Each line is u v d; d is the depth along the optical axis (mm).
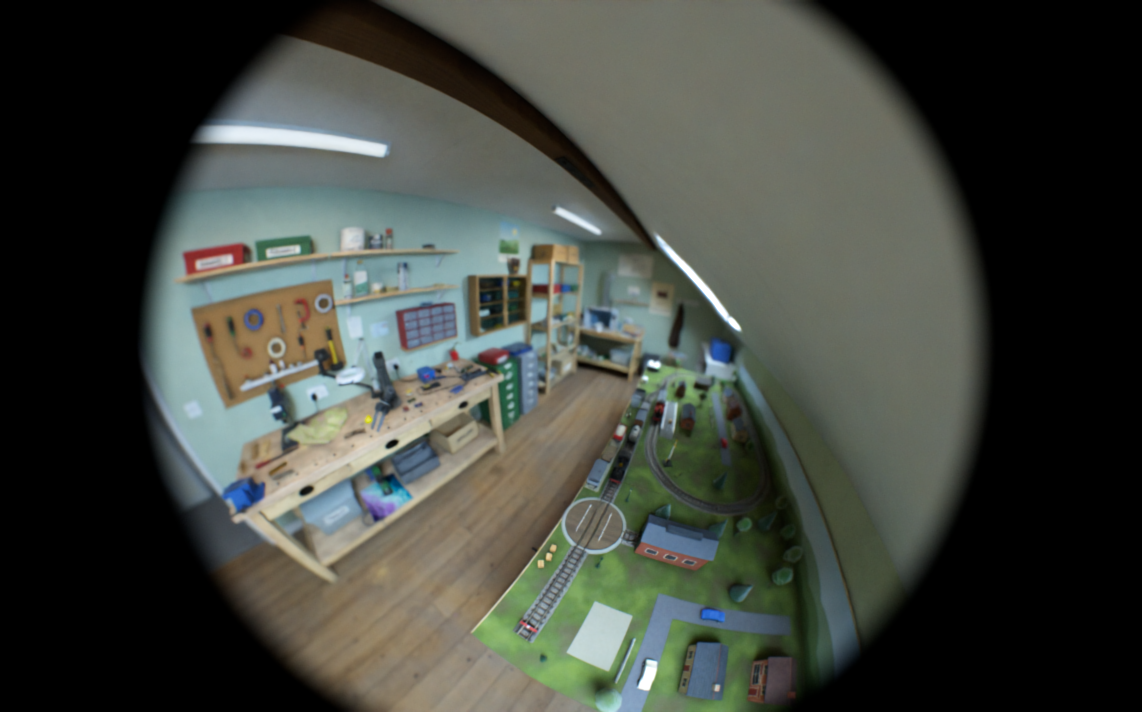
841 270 119
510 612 383
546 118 548
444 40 164
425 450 1478
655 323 3743
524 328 2930
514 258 2404
